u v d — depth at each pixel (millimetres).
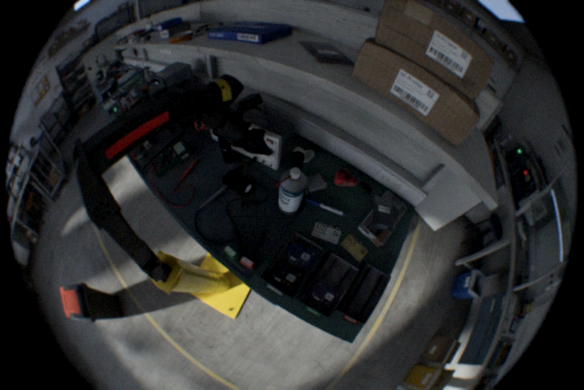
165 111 239
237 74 766
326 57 334
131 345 659
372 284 503
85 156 126
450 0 883
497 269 924
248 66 697
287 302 468
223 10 496
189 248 1201
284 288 485
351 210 630
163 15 604
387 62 236
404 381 693
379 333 987
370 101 271
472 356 333
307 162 711
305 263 518
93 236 1042
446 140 256
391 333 979
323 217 609
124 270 994
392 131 565
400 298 1129
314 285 487
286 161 705
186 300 1007
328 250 556
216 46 360
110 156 177
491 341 278
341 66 331
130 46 539
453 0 839
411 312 1061
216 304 1023
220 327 951
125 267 1009
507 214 1039
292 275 497
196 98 279
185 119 287
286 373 812
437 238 1403
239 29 374
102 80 1111
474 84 167
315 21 415
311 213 612
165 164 608
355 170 716
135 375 472
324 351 921
